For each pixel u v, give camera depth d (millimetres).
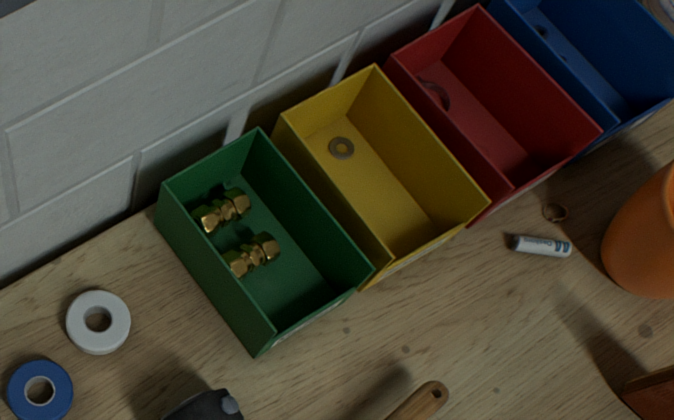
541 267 665
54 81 470
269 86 651
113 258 676
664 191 574
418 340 648
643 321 649
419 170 656
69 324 642
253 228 678
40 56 441
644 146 698
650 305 653
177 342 652
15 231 625
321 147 701
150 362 647
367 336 650
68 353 651
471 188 611
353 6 606
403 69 640
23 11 400
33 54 436
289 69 646
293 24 577
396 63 643
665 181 577
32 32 419
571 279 661
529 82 652
